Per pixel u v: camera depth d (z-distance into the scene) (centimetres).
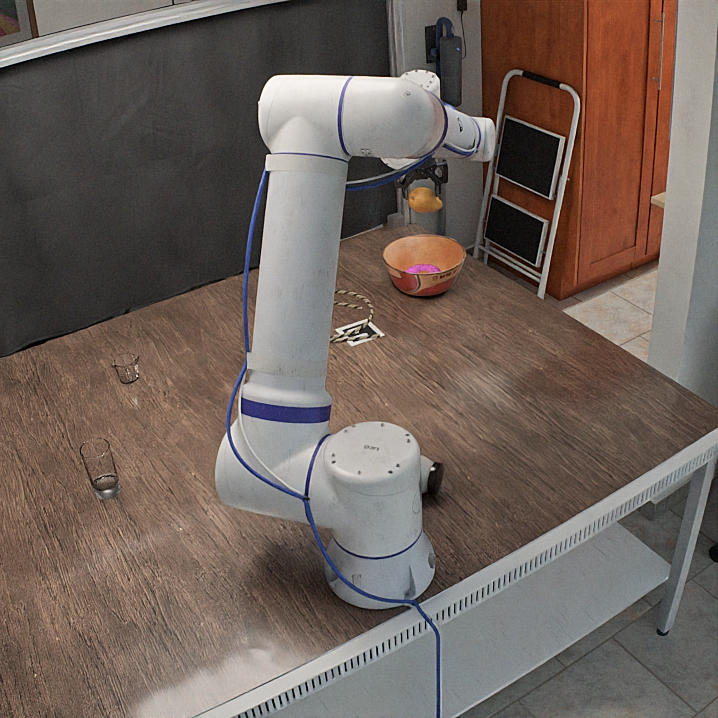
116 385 209.9
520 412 190.7
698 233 208.8
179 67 218.0
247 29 222.7
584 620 203.2
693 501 195.6
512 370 204.4
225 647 141.1
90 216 223.6
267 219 143.8
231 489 144.7
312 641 141.5
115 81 209.9
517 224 358.7
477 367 206.5
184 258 244.0
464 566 153.8
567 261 362.9
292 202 140.4
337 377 206.9
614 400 191.6
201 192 237.5
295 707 188.1
